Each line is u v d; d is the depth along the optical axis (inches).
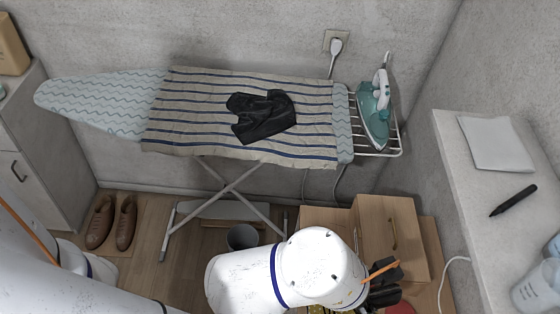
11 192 19.77
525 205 26.86
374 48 53.18
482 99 40.56
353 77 57.22
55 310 12.89
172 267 72.86
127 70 53.77
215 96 51.49
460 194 27.04
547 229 25.67
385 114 46.84
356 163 72.53
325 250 20.60
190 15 50.91
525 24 34.30
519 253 24.31
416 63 54.64
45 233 22.80
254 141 46.53
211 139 46.35
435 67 53.42
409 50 53.08
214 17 50.95
